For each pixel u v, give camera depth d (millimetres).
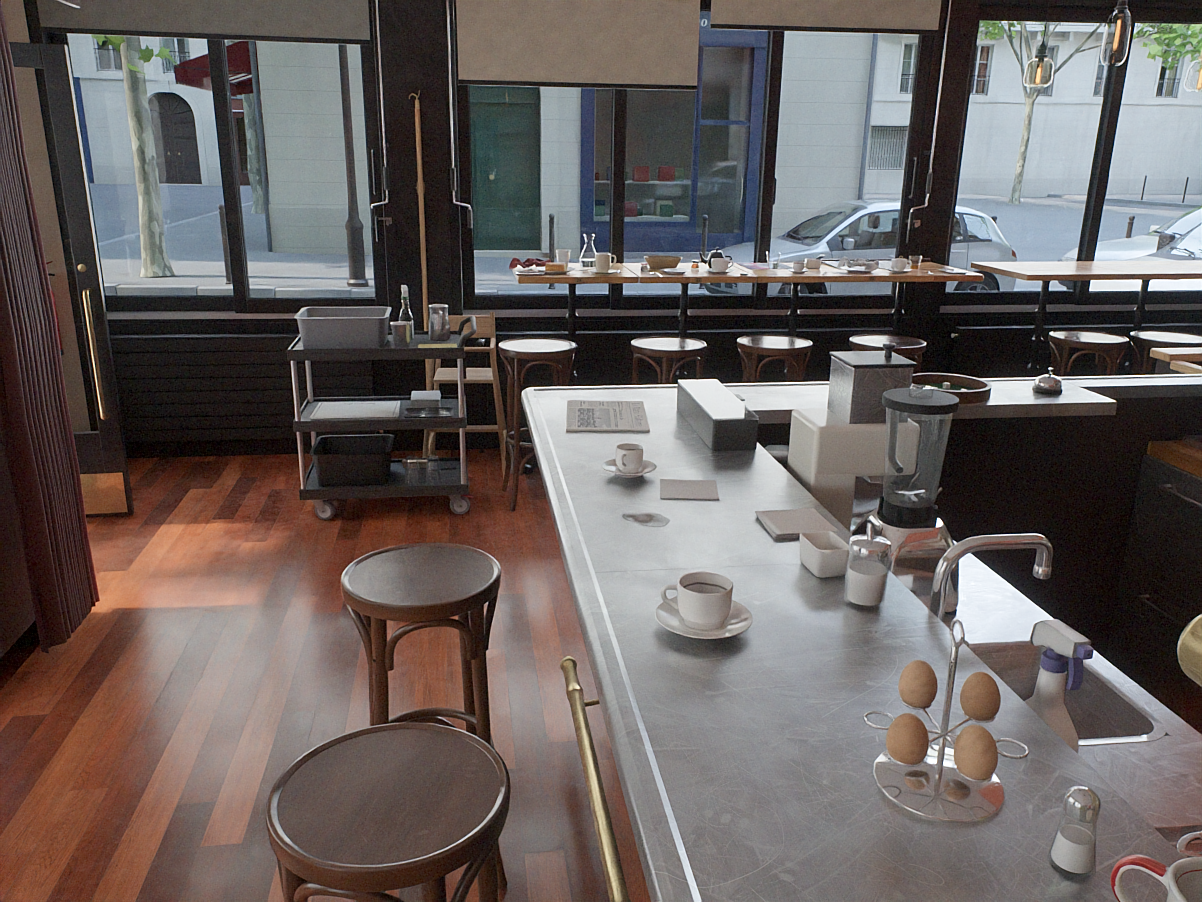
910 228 5868
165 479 5368
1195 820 1335
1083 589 3233
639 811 1048
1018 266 5735
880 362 2077
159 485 5273
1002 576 3175
